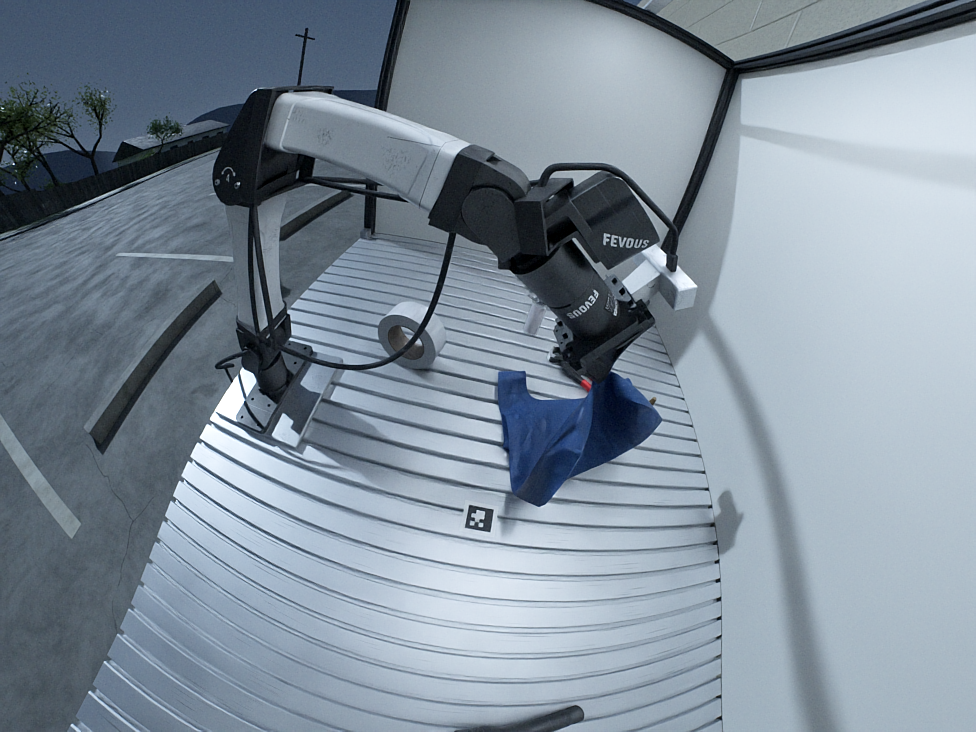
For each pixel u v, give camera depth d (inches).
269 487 13.81
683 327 28.54
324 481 15.19
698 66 14.57
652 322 10.56
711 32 14.73
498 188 7.33
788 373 13.55
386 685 8.00
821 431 9.61
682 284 9.08
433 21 15.99
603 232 7.90
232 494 12.55
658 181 27.25
